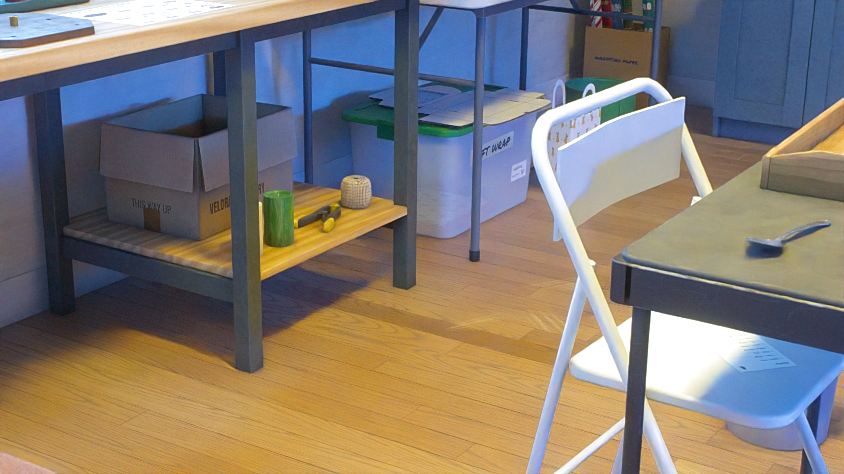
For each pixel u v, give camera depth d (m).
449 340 3.110
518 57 5.071
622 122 1.995
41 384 2.855
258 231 2.850
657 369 1.889
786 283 1.436
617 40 5.232
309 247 3.045
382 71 3.623
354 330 3.158
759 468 2.547
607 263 3.624
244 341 2.903
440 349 3.060
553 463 2.555
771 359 1.925
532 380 2.908
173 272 2.981
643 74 5.210
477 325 3.198
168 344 3.065
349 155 4.235
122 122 3.185
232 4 2.654
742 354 1.941
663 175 2.125
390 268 3.563
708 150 4.760
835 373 1.905
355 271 3.538
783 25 4.684
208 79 3.612
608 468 2.539
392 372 2.937
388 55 4.324
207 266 2.936
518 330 3.173
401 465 2.539
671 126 2.111
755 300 1.439
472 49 4.770
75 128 3.238
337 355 3.020
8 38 2.203
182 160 3.021
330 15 2.946
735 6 4.751
